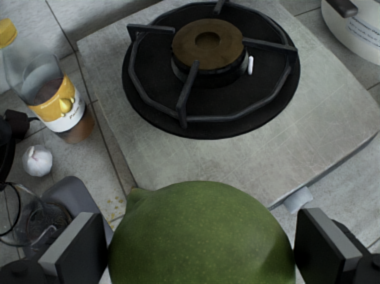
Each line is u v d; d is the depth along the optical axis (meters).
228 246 0.078
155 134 0.346
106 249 0.103
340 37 0.452
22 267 0.057
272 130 0.330
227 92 0.358
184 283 0.074
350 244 0.068
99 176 0.427
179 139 0.339
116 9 0.515
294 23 0.401
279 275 0.081
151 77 0.382
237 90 0.358
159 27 0.360
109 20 0.528
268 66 0.369
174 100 0.361
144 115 0.354
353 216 0.355
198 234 0.080
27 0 0.407
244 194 0.100
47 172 0.422
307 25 0.514
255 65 0.372
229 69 0.344
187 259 0.077
